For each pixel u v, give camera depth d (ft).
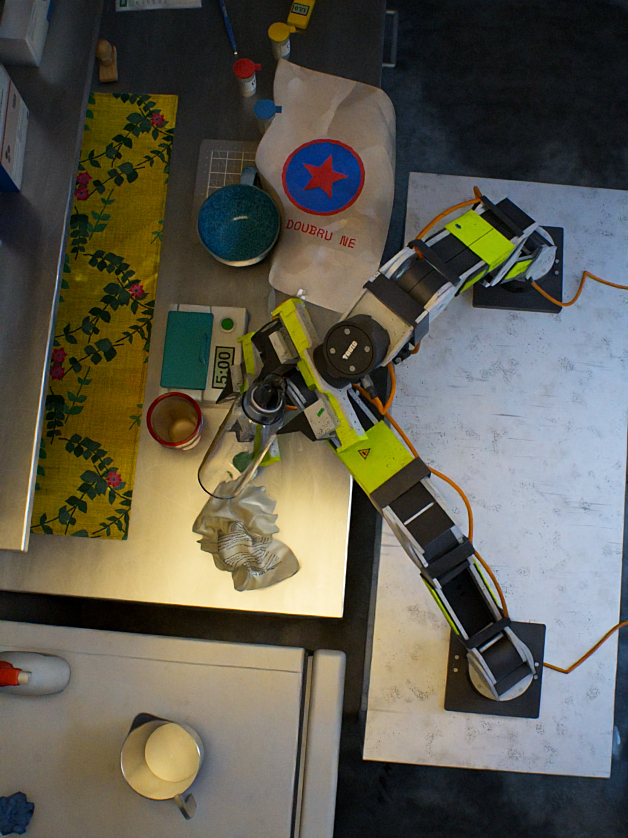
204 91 6.228
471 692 5.558
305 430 4.379
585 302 6.017
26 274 4.431
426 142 9.303
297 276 5.947
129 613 8.555
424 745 5.557
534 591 5.703
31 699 5.714
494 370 5.952
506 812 8.168
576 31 9.492
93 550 5.706
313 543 5.685
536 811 8.163
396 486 4.564
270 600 5.630
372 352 3.962
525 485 5.819
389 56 9.481
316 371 4.289
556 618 5.671
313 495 5.736
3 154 4.262
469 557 4.724
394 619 5.694
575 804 8.164
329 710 5.679
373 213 6.049
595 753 5.523
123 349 5.921
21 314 4.396
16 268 4.438
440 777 8.237
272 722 5.662
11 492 4.248
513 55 9.456
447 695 5.559
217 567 5.655
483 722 5.573
